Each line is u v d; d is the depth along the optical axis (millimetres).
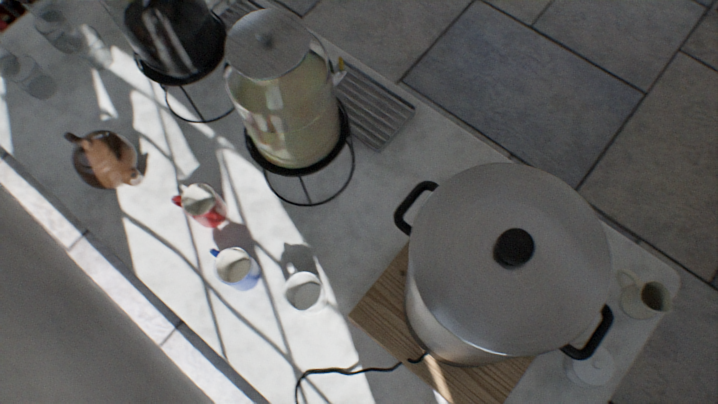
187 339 1839
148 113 1298
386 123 1224
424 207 620
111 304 1687
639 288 977
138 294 1909
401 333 956
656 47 2141
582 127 2033
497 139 2037
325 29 2276
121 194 1223
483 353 615
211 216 1113
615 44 2158
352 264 1129
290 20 801
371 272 1120
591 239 589
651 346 1733
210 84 1316
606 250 588
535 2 2259
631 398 1681
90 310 1460
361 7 2307
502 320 561
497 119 2068
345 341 1073
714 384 1679
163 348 1833
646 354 1725
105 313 1550
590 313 564
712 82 2068
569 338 557
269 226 1171
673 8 2205
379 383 1039
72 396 940
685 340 1732
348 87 1264
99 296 1651
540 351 555
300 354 1069
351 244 1145
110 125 1293
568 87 2100
